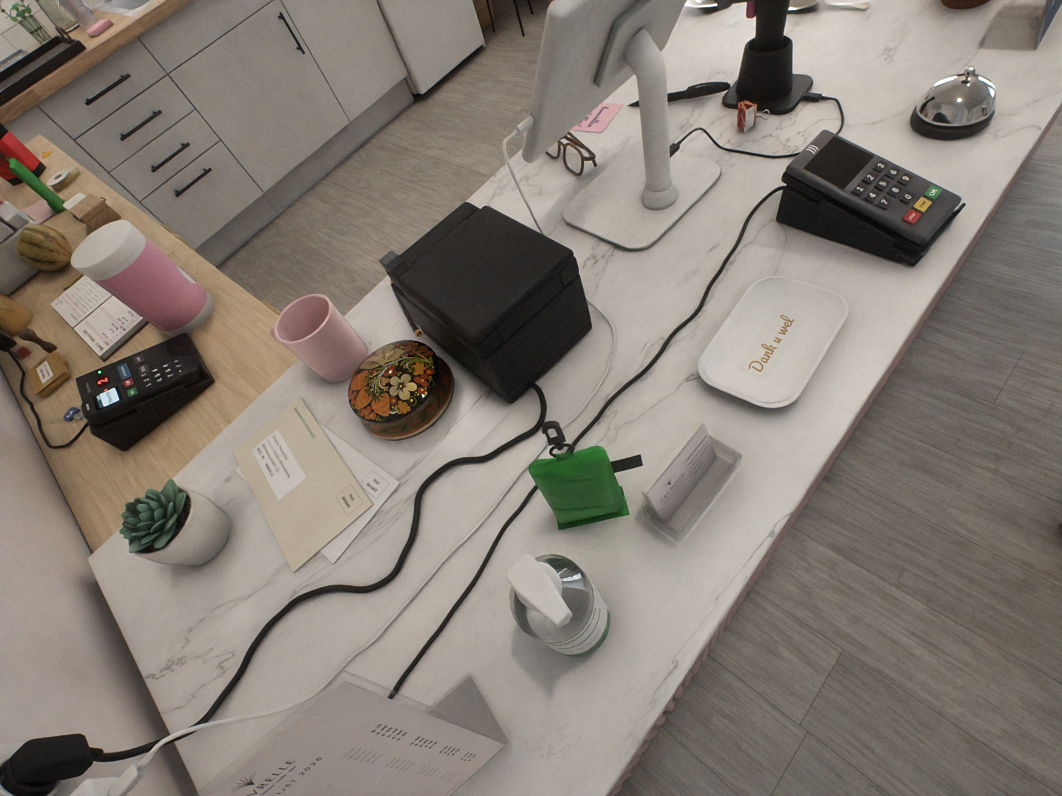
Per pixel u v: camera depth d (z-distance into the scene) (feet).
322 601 1.754
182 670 1.759
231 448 2.236
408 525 1.816
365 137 9.521
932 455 4.258
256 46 7.515
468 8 9.461
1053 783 3.138
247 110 7.800
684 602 1.459
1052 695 3.337
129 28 6.388
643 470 1.692
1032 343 4.508
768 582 4.098
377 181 8.718
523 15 10.507
